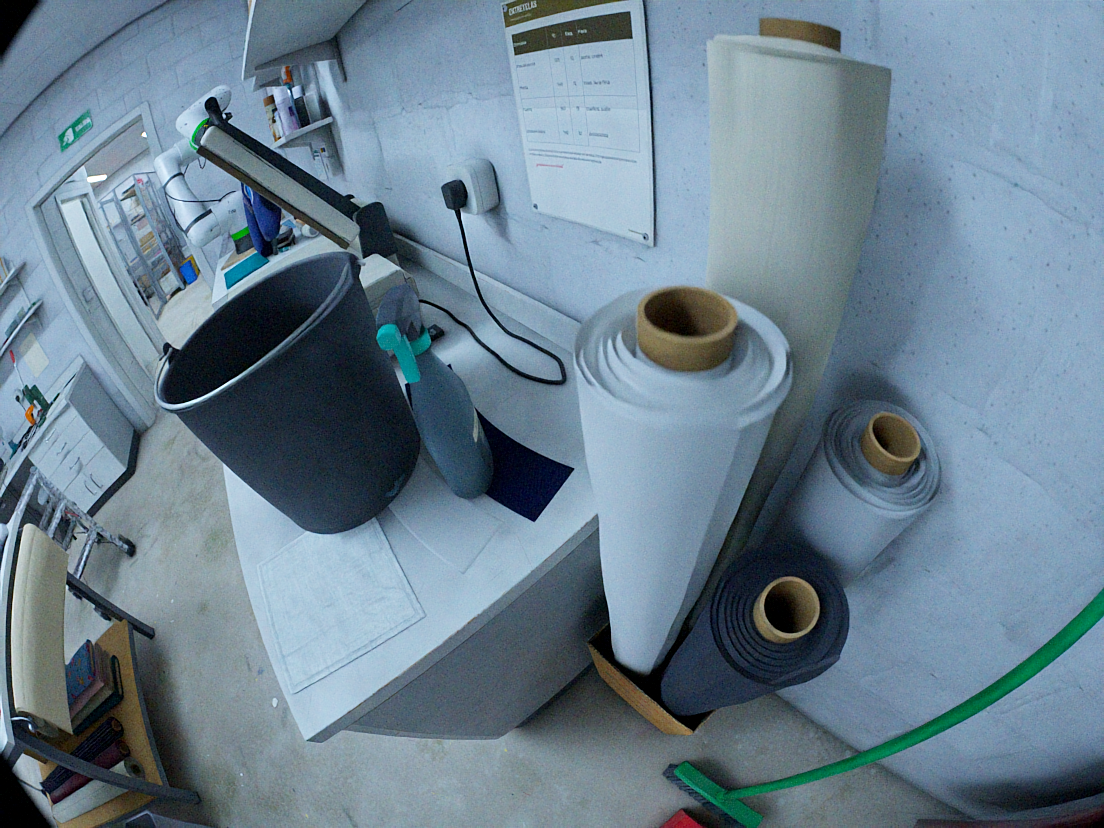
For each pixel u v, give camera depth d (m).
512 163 0.531
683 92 0.294
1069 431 0.160
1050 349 0.160
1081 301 0.122
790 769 0.717
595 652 0.628
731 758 0.781
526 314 0.721
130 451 1.767
